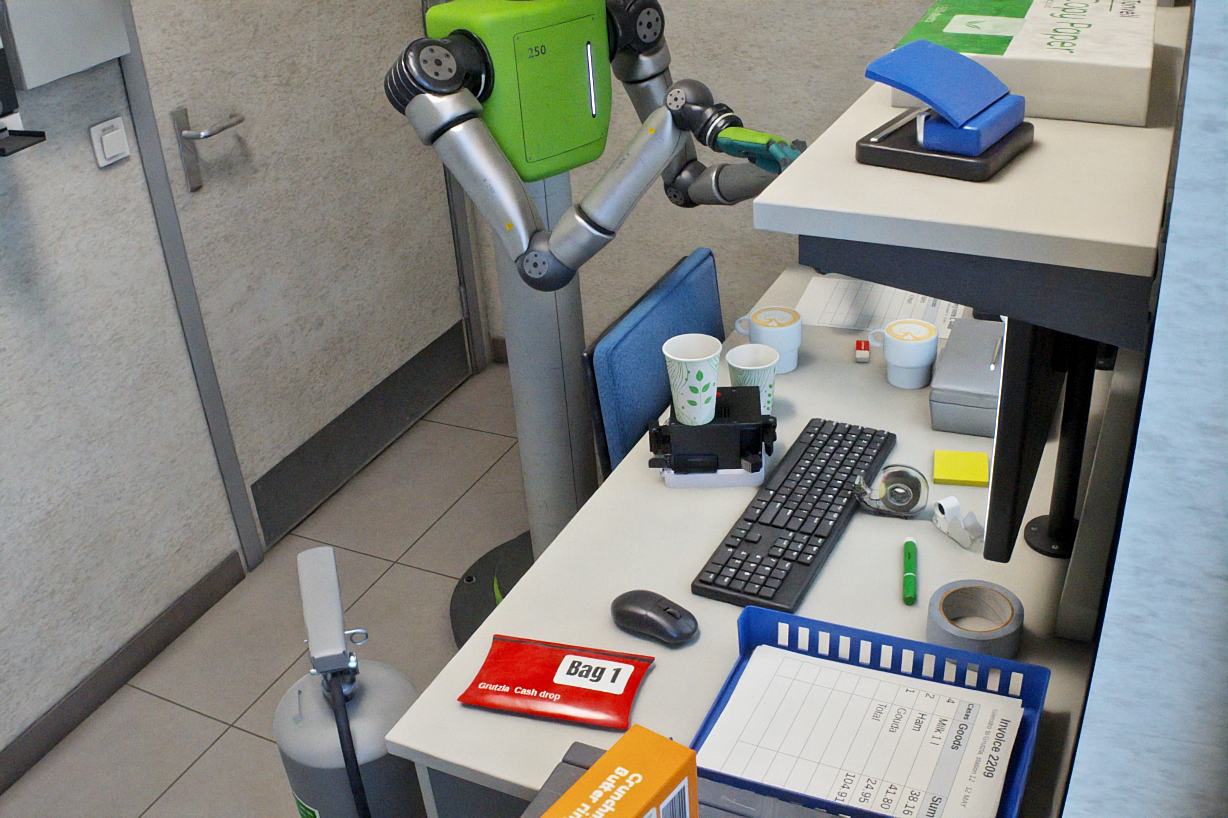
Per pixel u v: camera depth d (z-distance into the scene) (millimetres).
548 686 1338
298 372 2899
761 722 1250
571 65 1976
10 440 2147
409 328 3300
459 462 3211
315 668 1466
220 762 2278
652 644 1415
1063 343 1354
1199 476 543
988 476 1655
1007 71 951
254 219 2670
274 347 2804
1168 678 602
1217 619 573
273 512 2891
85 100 2177
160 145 2370
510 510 2995
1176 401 532
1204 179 481
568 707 1312
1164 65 1097
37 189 2114
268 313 2766
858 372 1966
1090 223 754
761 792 1134
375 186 3056
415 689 1579
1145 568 579
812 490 1636
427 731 1310
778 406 1886
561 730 1299
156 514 2527
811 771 1184
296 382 2898
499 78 1902
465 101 1826
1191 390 526
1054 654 1342
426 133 1831
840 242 822
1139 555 577
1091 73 924
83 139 2190
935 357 1889
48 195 2139
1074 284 762
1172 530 563
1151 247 718
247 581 2799
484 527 2938
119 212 2304
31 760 2274
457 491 3087
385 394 3244
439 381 3478
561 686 1336
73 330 2247
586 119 2040
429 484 3125
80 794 2211
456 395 3541
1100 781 653
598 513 1663
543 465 2361
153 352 2450
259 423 2798
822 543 1533
